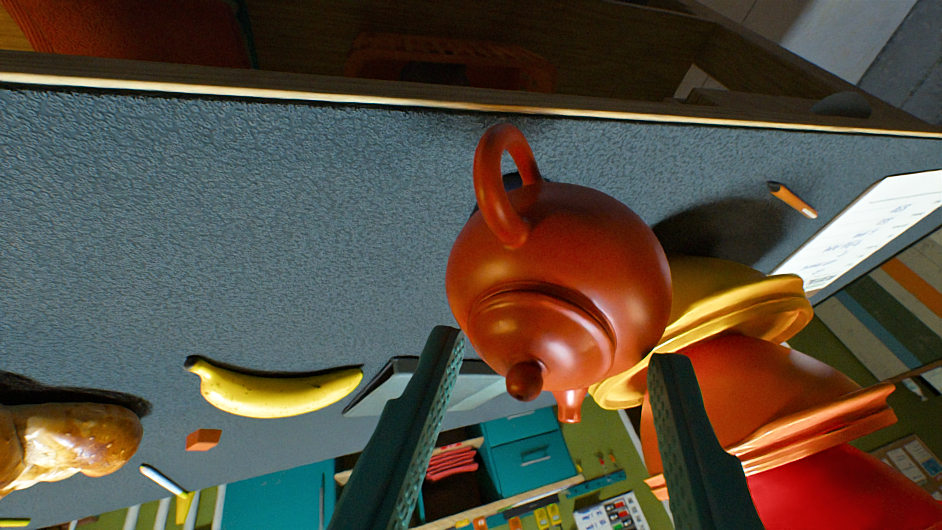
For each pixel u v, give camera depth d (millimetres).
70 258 214
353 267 287
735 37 753
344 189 229
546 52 735
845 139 336
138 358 301
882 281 3264
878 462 272
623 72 818
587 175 279
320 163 211
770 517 262
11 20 498
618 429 2561
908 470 2799
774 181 358
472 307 119
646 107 266
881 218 496
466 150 231
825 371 291
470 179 250
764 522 263
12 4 423
